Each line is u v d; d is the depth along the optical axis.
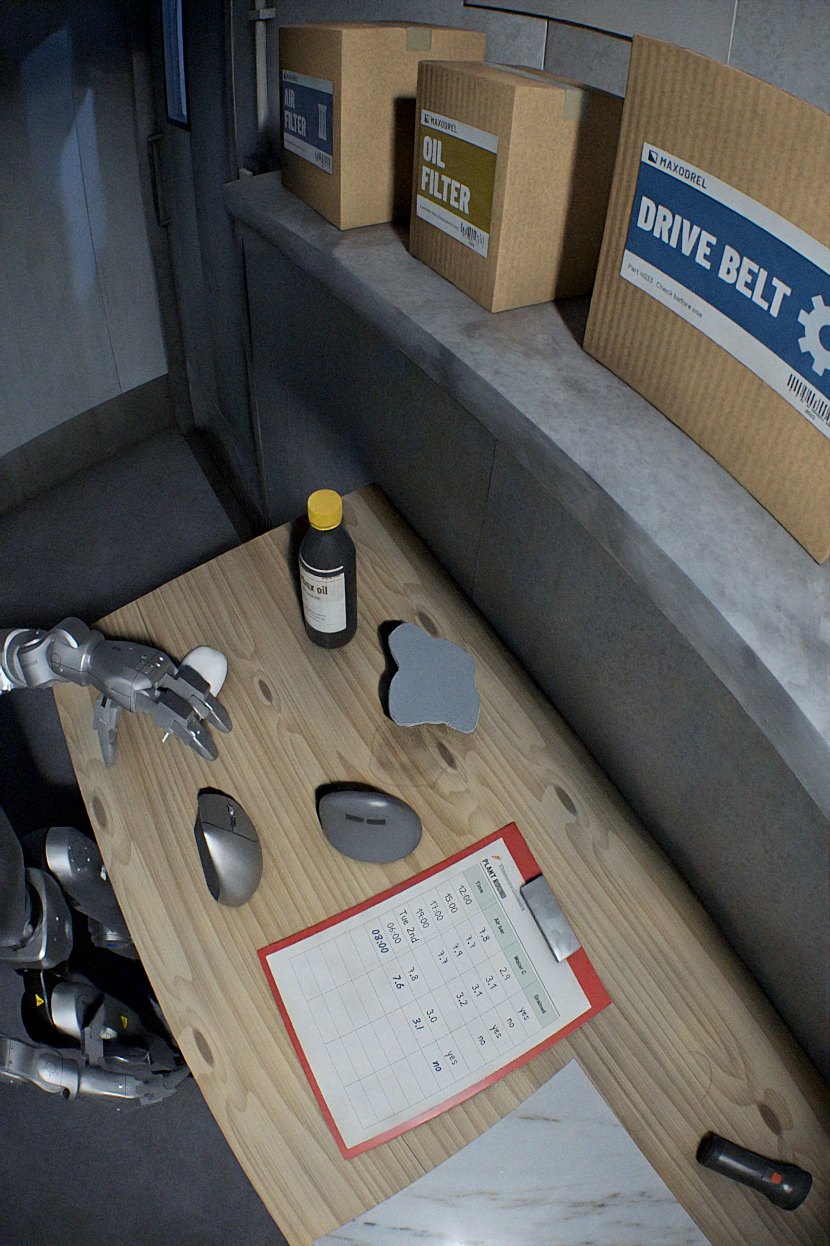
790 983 0.562
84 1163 1.059
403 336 0.412
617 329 0.351
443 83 0.334
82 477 2.382
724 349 0.291
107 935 1.067
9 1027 1.225
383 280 0.429
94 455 2.396
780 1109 0.509
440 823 0.730
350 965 0.628
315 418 1.190
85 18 1.227
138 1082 0.635
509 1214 0.475
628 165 0.284
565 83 0.326
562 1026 0.591
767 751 0.521
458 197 0.378
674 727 0.636
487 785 0.759
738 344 0.281
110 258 1.913
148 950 0.622
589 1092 0.551
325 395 1.109
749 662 0.259
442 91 0.339
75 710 0.786
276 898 0.670
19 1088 1.135
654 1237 0.441
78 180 1.635
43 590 2.041
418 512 0.973
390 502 1.025
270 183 0.579
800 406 0.262
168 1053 1.101
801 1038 0.558
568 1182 0.493
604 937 0.653
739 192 0.235
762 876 0.570
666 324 0.318
